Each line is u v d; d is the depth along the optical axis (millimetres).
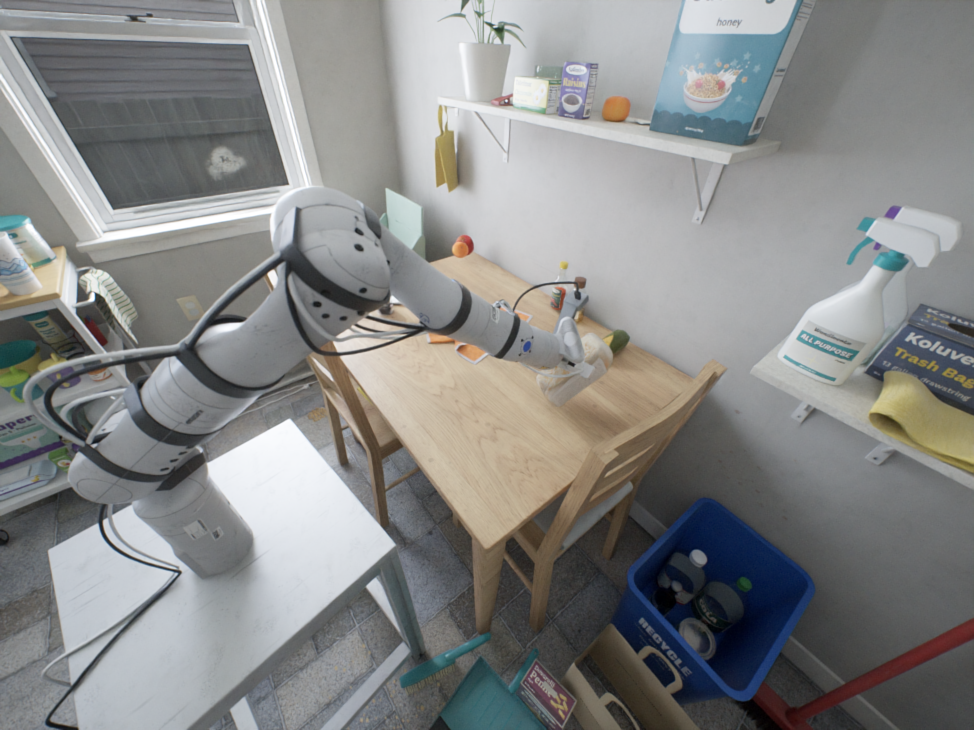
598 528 1491
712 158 658
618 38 895
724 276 913
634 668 980
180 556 587
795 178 741
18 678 1091
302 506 746
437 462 824
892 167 638
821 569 1003
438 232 1886
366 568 662
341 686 1101
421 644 1093
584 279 1185
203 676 543
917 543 814
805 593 967
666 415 685
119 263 1473
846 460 859
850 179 682
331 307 321
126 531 697
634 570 996
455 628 1219
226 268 1710
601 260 1177
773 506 1042
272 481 786
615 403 980
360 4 1524
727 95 666
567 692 964
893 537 845
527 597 1295
